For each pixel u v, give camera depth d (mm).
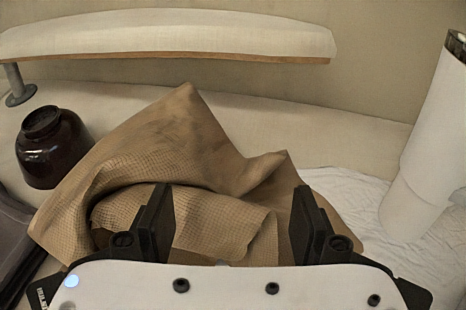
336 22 355
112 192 221
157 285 67
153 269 73
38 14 438
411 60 353
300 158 349
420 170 197
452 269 214
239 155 300
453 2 262
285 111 421
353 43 369
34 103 460
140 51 308
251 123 399
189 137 232
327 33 286
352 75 404
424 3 285
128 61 483
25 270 213
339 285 66
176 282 66
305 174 328
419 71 360
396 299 58
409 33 326
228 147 296
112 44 299
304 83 437
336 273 70
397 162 341
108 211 186
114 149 205
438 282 208
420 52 339
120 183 193
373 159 346
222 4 379
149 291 65
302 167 337
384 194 302
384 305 57
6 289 185
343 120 407
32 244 214
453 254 228
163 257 124
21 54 335
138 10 357
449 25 289
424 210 211
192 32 285
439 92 164
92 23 329
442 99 162
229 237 179
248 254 212
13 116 432
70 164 311
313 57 295
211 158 263
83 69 516
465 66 131
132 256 96
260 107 428
